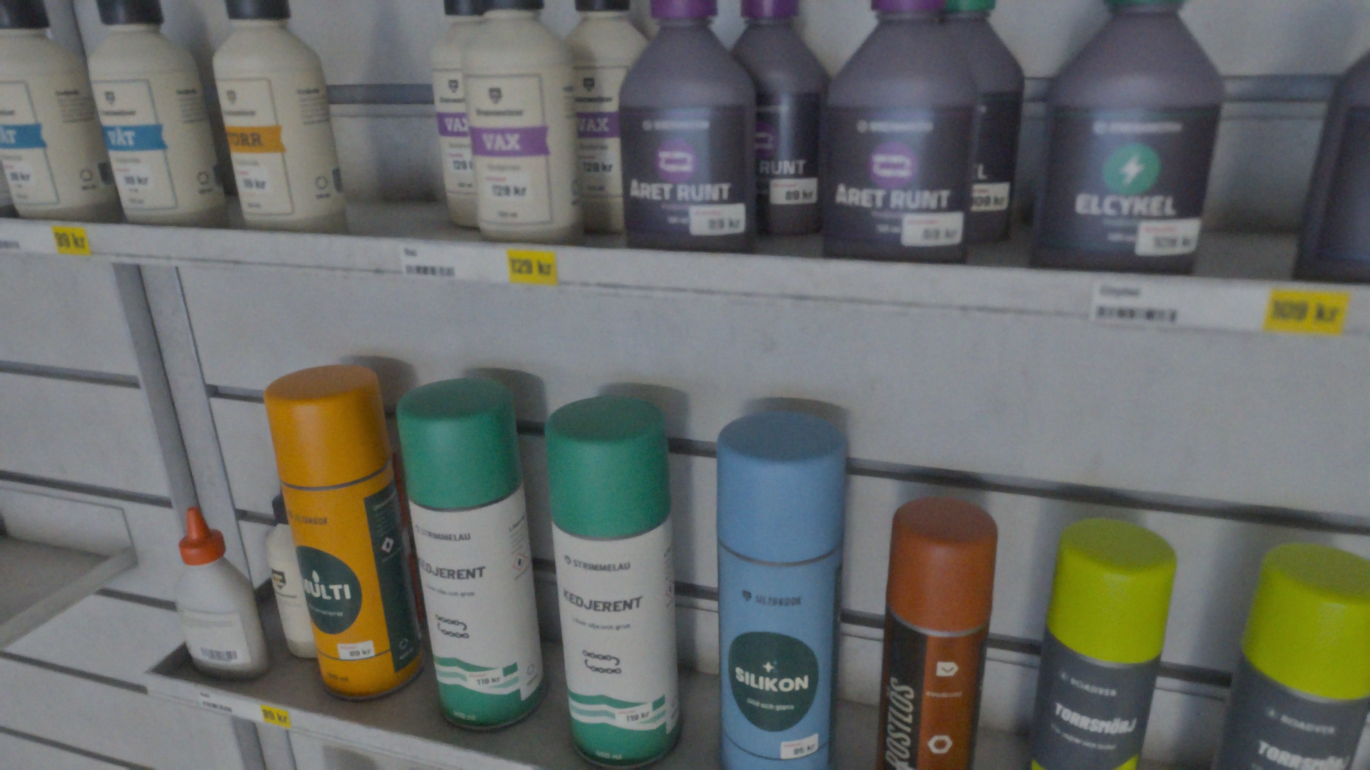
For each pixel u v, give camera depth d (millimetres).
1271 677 387
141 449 684
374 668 563
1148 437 447
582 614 477
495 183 364
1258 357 419
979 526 421
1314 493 432
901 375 476
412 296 556
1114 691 405
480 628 516
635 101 342
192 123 424
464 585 504
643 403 480
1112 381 443
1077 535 411
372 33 501
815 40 430
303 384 520
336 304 576
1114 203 300
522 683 543
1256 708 397
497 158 359
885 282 309
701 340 505
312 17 509
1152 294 284
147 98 408
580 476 445
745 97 338
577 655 491
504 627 522
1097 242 306
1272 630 384
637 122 344
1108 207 301
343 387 513
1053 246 315
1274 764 396
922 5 302
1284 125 382
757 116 396
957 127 310
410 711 560
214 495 704
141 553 728
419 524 500
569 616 485
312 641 603
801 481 414
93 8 577
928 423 481
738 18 438
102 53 403
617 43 402
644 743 506
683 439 543
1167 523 460
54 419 703
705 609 570
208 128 437
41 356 682
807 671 455
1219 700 483
